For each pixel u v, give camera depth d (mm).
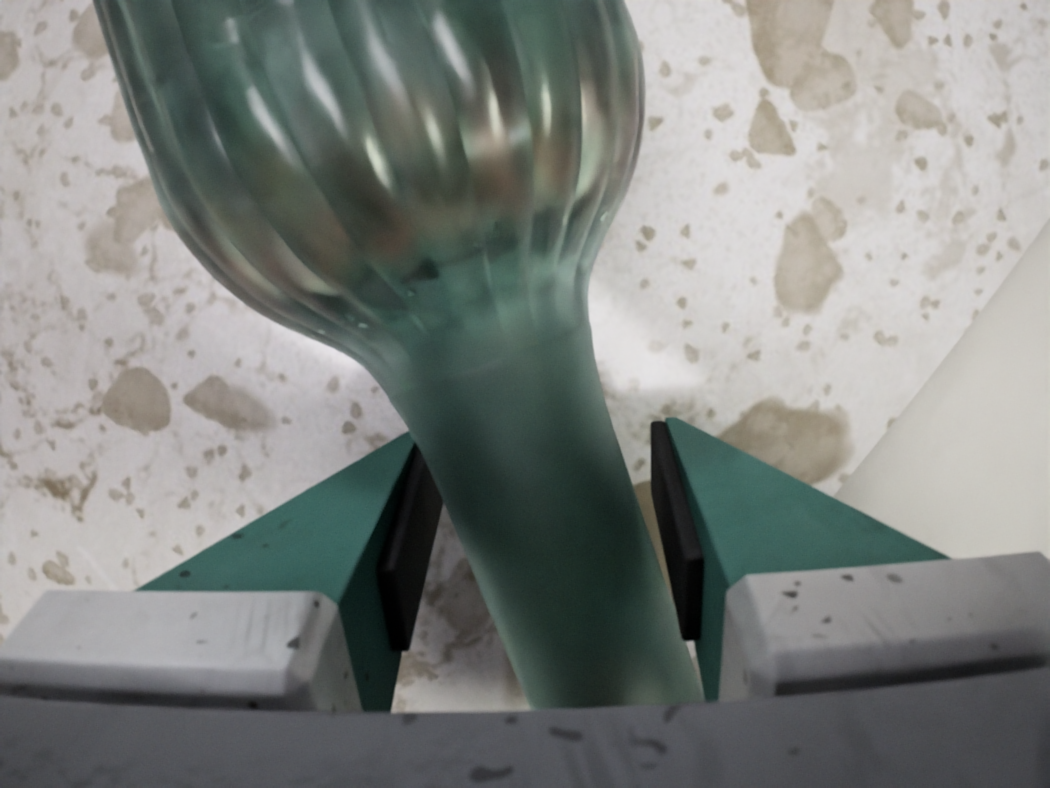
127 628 60
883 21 121
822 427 128
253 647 57
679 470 96
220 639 58
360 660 73
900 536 72
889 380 127
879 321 126
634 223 125
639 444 129
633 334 127
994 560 60
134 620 61
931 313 126
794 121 123
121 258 127
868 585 59
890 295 126
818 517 77
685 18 122
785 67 122
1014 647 52
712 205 125
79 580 133
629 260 126
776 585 60
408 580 87
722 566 70
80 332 128
